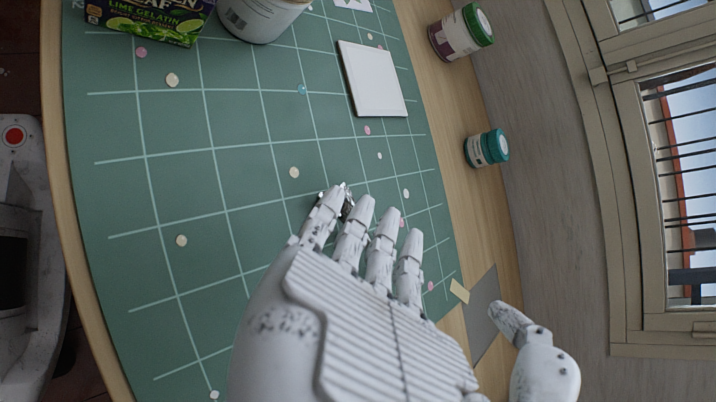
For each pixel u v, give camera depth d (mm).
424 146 425
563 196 558
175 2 167
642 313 477
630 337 478
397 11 445
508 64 581
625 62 410
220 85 237
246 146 248
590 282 540
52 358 387
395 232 193
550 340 112
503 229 592
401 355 78
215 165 228
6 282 308
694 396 393
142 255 184
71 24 158
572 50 476
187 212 209
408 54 437
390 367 70
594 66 455
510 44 567
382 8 413
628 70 403
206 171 222
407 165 392
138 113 191
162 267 192
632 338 475
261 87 264
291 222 268
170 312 190
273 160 264
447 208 444
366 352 71
